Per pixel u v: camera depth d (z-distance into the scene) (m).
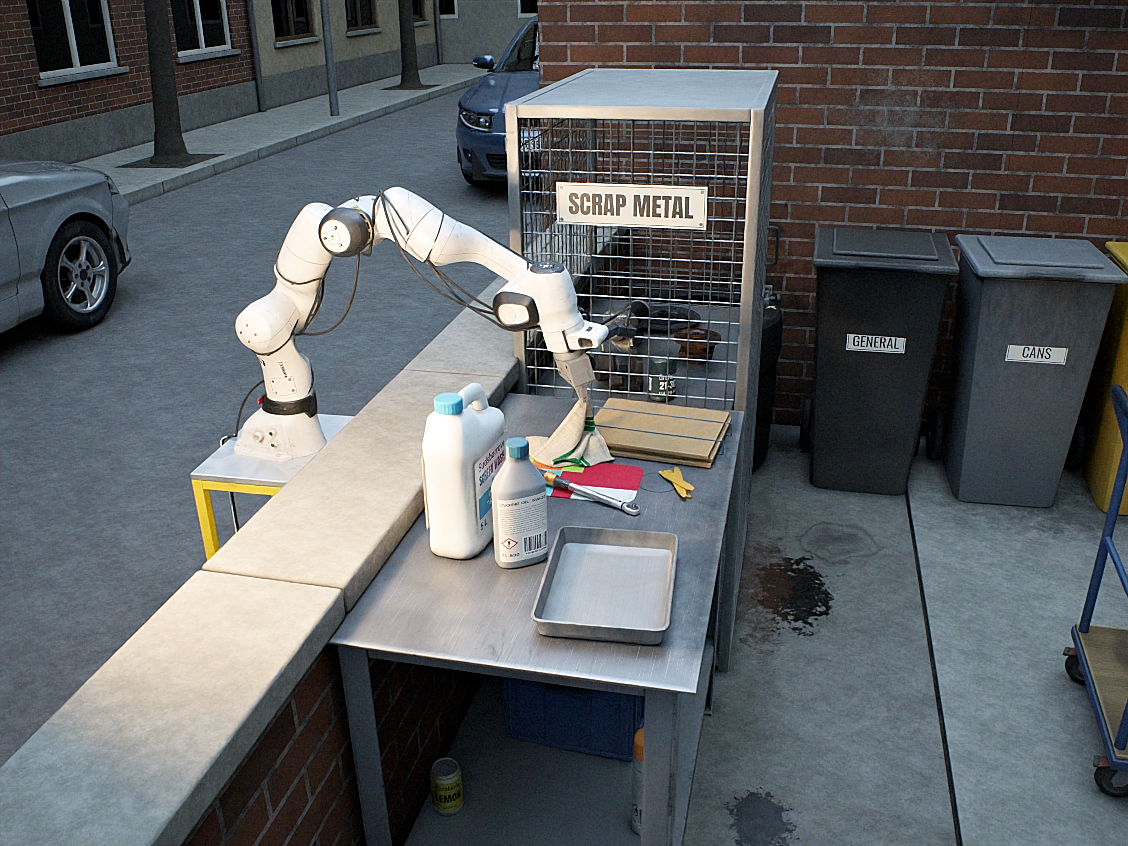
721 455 2.182
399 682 1.989
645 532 1.815
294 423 2.369
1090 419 3.801
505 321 2.079
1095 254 3.450
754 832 2.305
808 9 3.670
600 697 2.174
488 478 1.810
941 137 3.744
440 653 1.565
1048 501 3.649
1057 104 3.601
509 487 1.716
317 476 1.991
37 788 1.223
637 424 2.263
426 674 2.147
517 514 1.738
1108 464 3.553
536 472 1.736
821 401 3.676
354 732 1.710
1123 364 3.399
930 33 3.606
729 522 2.643
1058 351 3.381
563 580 1.740
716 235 4.099
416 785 2.139
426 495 1.812
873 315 3.475
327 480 1.975
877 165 3.840
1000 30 3.547
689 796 2.128
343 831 1.767
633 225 2.382
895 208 3.890
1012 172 3.734
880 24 3.633
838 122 3.809
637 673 1.512
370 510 1.862
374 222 2.080
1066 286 3.276
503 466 1.728
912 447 3.674
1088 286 3.261
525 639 1.594
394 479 1.975
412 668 2.058
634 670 1.519
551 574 1.726
